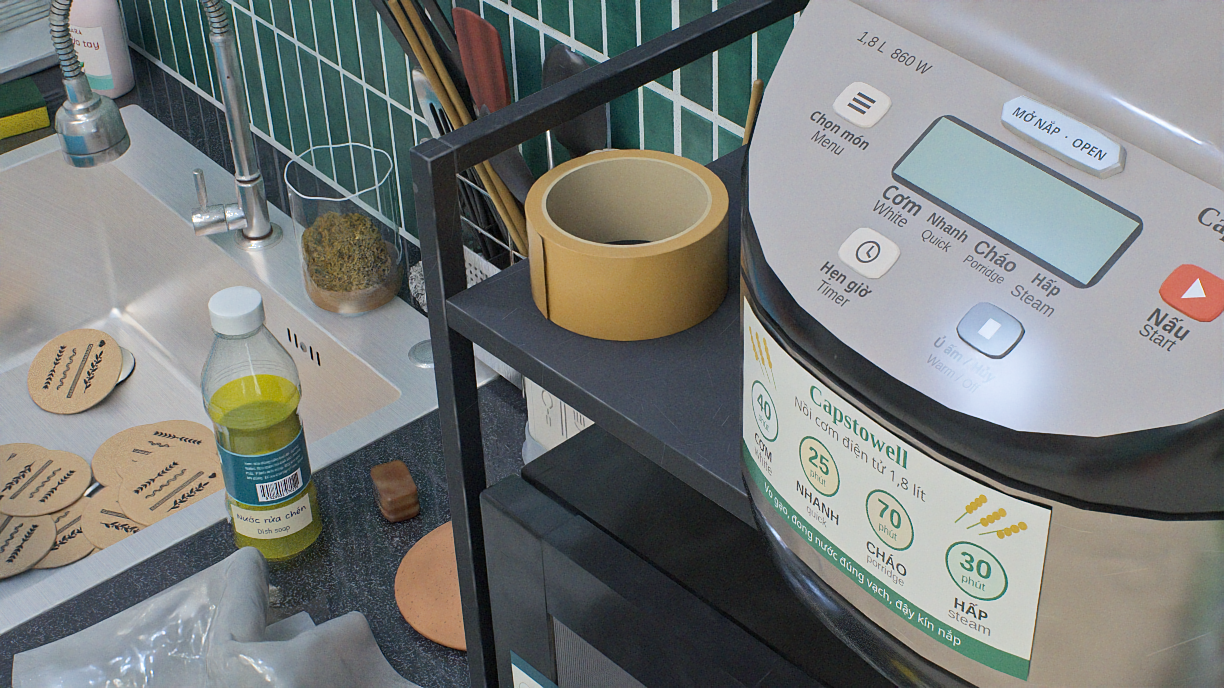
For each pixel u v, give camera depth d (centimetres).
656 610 89.9
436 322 93.5
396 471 138.4
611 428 85.4
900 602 61.9
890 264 60.0
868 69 64.8
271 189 176.4
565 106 92.2
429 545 131.3
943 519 58.4
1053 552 56.4
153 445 178.0
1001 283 57.7
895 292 59.4
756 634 88.4
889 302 59.4
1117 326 55.1
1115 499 54.4
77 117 159.2
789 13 101.1
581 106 93.0
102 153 160.4
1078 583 56.6
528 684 102.8
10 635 129.4
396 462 139.2
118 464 175.9
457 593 126.9
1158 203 56.6
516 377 147.6
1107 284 56.0
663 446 82.7
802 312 60.9
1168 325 54.3
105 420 182.8
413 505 136.9
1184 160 57.1
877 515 61.0
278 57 174.9
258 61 178.7
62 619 130.5
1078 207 57.8
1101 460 53.7
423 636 128.0
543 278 88.9
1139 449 53.1
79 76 158.5
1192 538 54.7
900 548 60.7
